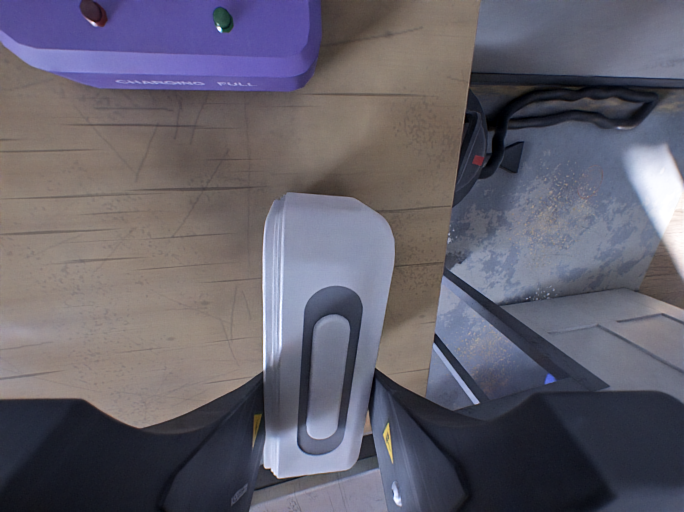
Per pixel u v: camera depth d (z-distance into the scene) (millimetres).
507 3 468
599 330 1162
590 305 1319
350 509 309
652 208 1303
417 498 70
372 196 157
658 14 516
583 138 1109
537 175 1135
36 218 133
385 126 144
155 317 162
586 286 1421
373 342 102
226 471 72
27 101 116
